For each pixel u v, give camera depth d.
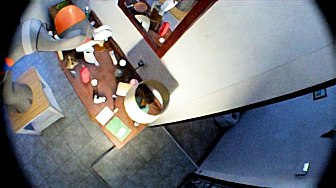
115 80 1.092
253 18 0.406
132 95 0.786
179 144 2.095
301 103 1.526
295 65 0.386
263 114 2.065
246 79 0.573
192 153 2.156
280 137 1.417
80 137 1.512
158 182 1.638
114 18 0.937
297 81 0.408
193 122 2.290
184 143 2.135
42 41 0.358
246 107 0.659
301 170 0.835
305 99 1.506
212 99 0.782
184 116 1.075
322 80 0.325
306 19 0.274
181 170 1.816
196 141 2.236
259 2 0.356
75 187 1.300
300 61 0.364
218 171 1.715
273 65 0.452
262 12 0.371
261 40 0.434
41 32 0.344
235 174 1.470
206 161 2.085
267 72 0.485
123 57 1.118
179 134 2.133
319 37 0.269
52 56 1.508
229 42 0.529
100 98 0.974
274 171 1.106
